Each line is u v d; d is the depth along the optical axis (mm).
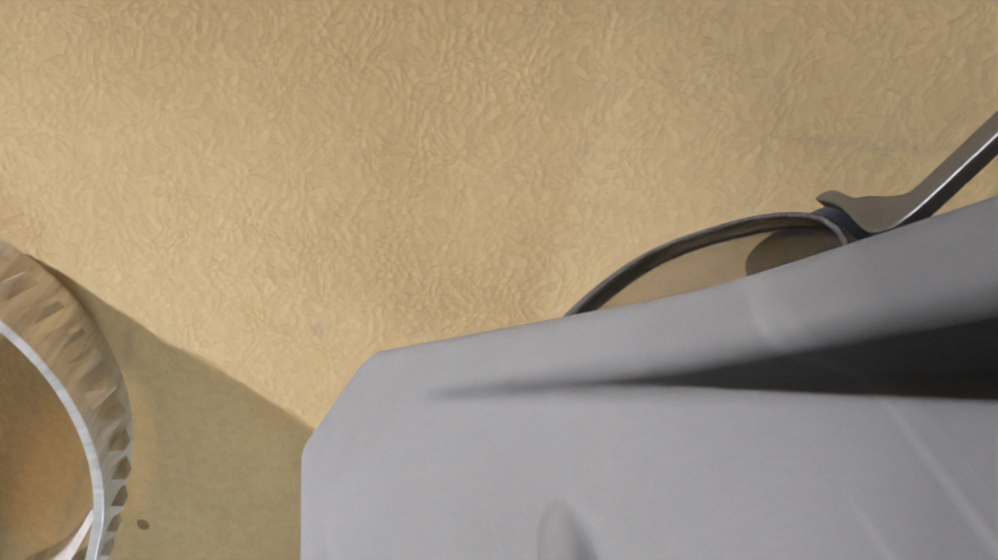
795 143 79
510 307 90
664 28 75
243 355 96
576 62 77
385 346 94
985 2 72
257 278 91
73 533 107
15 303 83
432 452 60
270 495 106
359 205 86
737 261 85
